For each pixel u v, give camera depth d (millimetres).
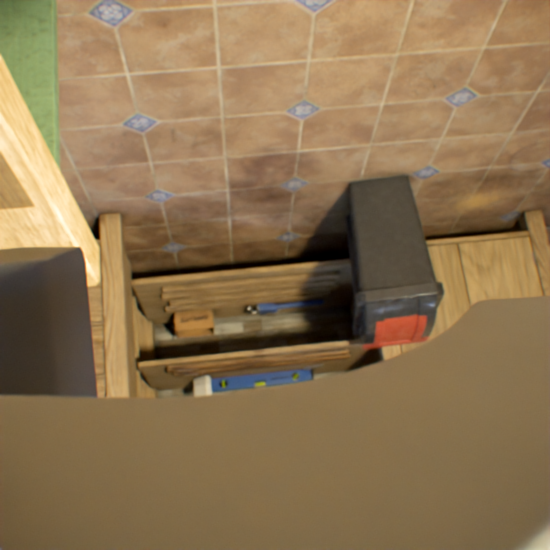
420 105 2120
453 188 2671
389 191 2499
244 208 2627
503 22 1807
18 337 109
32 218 492
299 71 1899
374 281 2371
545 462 51
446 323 2779
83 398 59
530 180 2683
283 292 3022
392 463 51
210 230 2772
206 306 3077
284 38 1768
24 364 111
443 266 2856
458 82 2031
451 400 59
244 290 2942
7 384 108
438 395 60
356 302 2383
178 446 53
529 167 2581
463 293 2822
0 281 104
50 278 116
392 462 51
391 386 61
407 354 68
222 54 1798
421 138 2300
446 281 2836
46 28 692
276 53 1819
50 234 519
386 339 2577
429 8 1726
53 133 655
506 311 90
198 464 51
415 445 53
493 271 2857
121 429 55
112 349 2379
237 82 1913
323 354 2837
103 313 2420
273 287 2948
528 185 2722
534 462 51
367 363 3197
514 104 2174
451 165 2498
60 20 1622
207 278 2817
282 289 2984
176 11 1638
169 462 51
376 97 2054
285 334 3330
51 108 664
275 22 1710
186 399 59
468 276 2846
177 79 1872
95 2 1584
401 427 55
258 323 3341
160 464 51
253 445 53
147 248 2864
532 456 52
